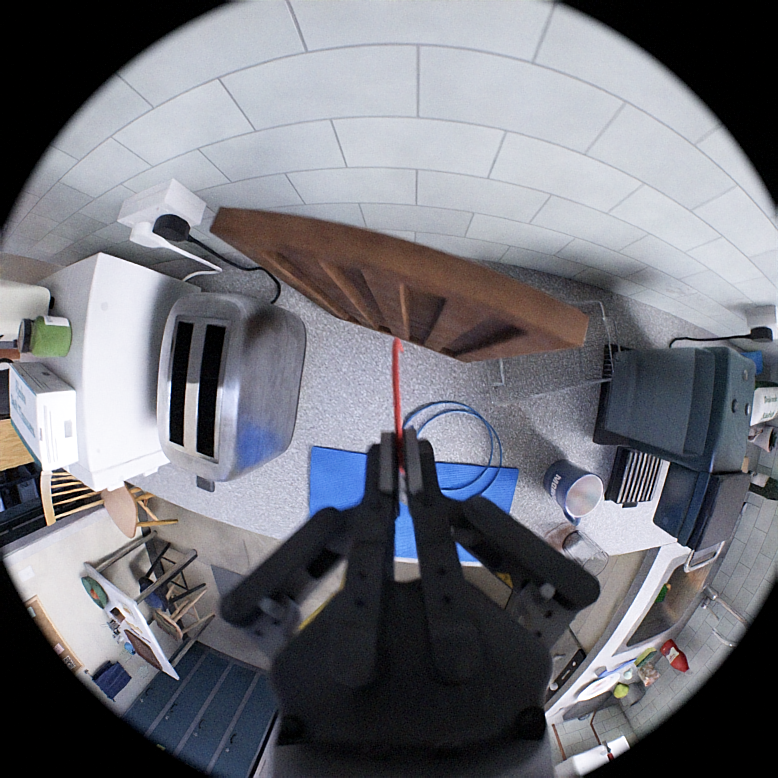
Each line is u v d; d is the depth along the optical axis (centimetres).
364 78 11.9
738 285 19.8
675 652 41.8
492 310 14.0
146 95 7.8
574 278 43.5
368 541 8.7
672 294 34.3
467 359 40.9
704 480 22.7
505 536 8.2
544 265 41.7
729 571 40.5
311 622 6.5
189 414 30.7
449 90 12.5
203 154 18.2
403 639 5.9
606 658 51.3
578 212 24.3
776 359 32.2
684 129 6.7
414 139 18.8
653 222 19.7
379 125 17.2
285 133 17.7
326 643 5.9
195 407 30.5
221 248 45.2
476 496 9.8
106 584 84.6
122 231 29.7
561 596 6.2
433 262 13.3
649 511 46.8
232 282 48.2
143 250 39.8
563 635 75.8
